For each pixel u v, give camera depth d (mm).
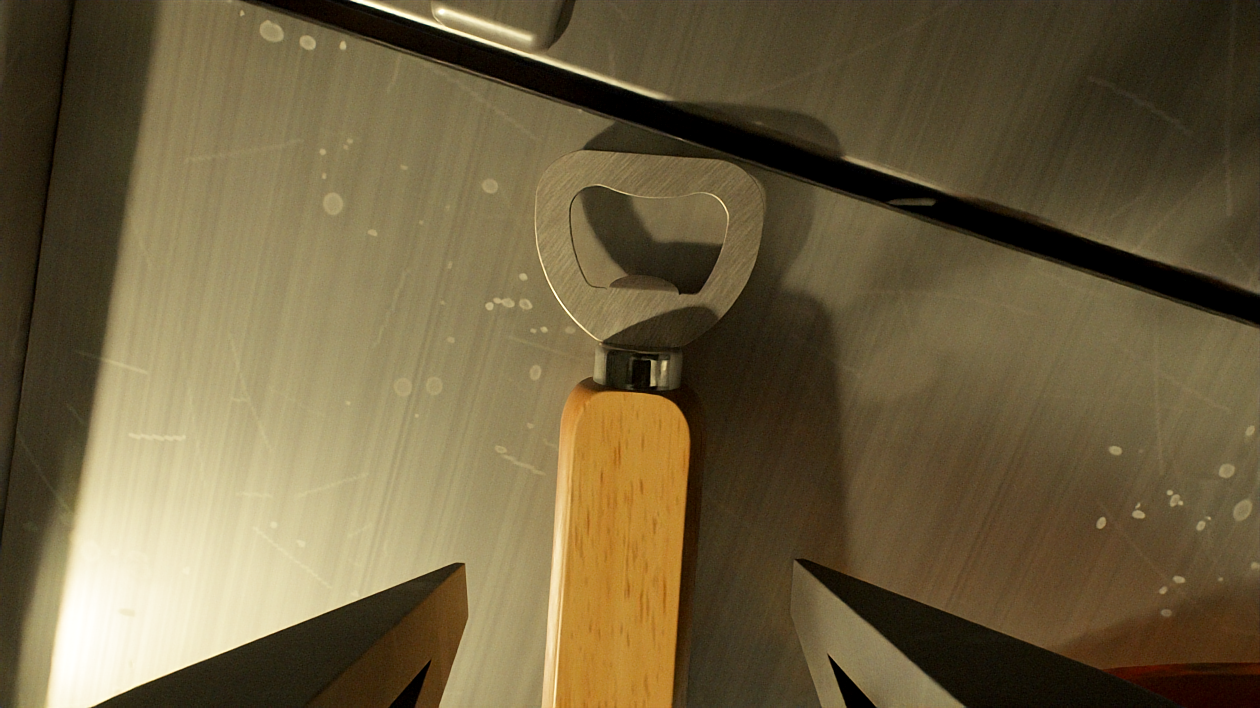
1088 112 167
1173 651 190
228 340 181
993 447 180
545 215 165
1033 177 170
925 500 183
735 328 176
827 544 187
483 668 197
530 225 173
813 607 131
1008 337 174
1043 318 173
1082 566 186
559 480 168
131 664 201
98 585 196
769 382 179
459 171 171
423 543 190
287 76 167
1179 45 164
